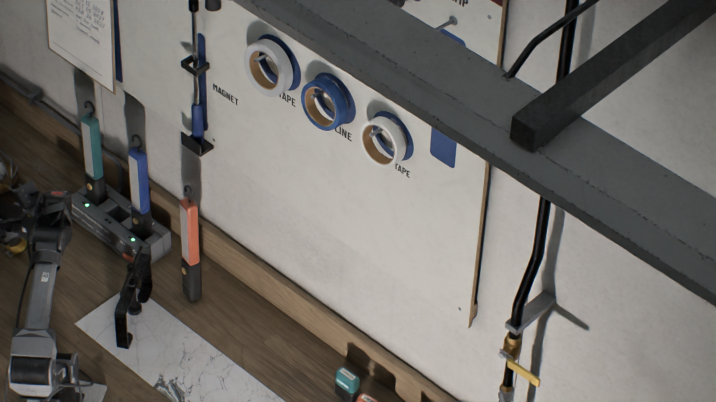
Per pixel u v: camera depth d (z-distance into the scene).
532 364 3.624
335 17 2.620
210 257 4.260
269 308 4.159
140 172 4.083
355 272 3.903
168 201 4.266
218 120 3.935
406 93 2.545
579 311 3.435
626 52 2.521
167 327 4.108
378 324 3.943
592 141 2.451
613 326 3.386
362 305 3.949
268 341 4.090
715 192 3.021
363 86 3.512
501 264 3.530
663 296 3.244
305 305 4.070
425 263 3.663
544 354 3.579
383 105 3.498
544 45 3.134
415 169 3.529
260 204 4.033
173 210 4.271
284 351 4.070
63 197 3.711
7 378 3.617
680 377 3.323
